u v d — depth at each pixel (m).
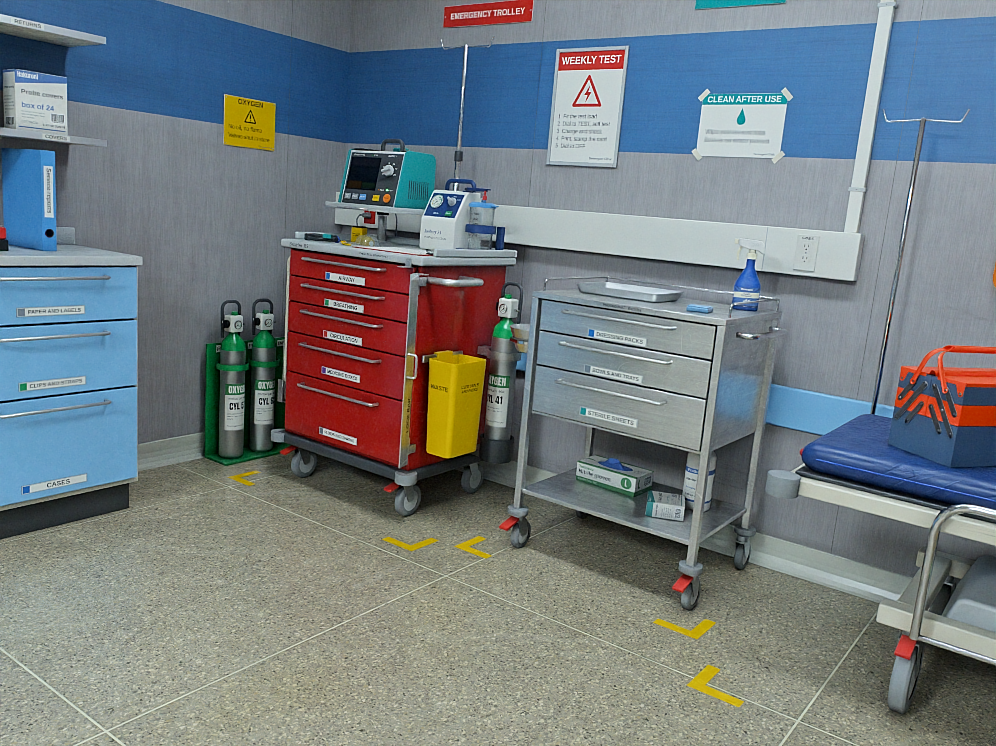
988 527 1.867
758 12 2.821
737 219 2.939
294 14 3.663
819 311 2.808
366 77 3.898
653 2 3.035
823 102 2.730
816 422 2.830
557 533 3.120
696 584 2.560
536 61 3.350
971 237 2.524
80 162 3.046
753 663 2.300
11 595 2.330
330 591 2.512
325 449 3.264
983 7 2.443
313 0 3.729
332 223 4.049
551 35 3.297
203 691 1.963
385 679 2.075
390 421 3.055
